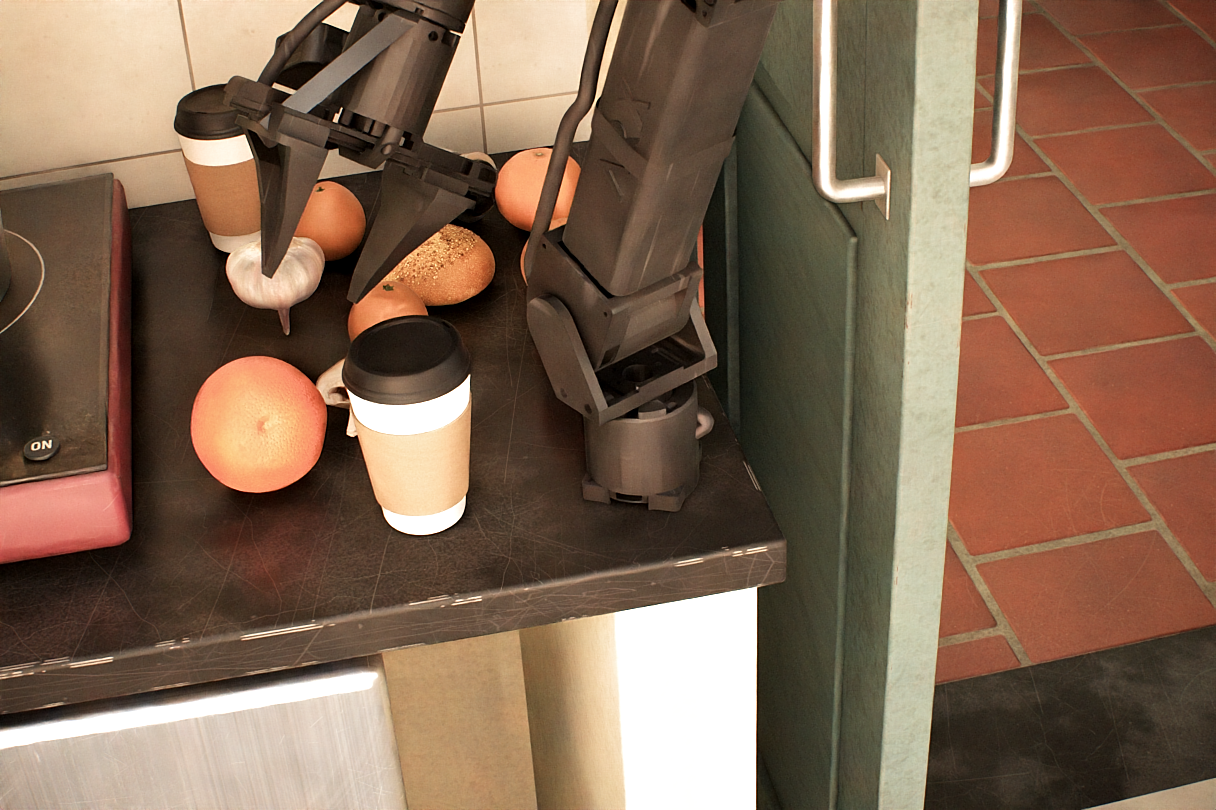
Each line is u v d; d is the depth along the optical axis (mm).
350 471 1042
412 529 985
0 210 1198
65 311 1084
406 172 1029
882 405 1127
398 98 972
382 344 952
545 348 966
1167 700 2058
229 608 948
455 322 1167
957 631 2180
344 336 1160
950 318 1058
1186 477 2399
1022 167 3139
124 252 1177
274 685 995
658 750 1064
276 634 936
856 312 1189
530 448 1051
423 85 978
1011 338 2697
